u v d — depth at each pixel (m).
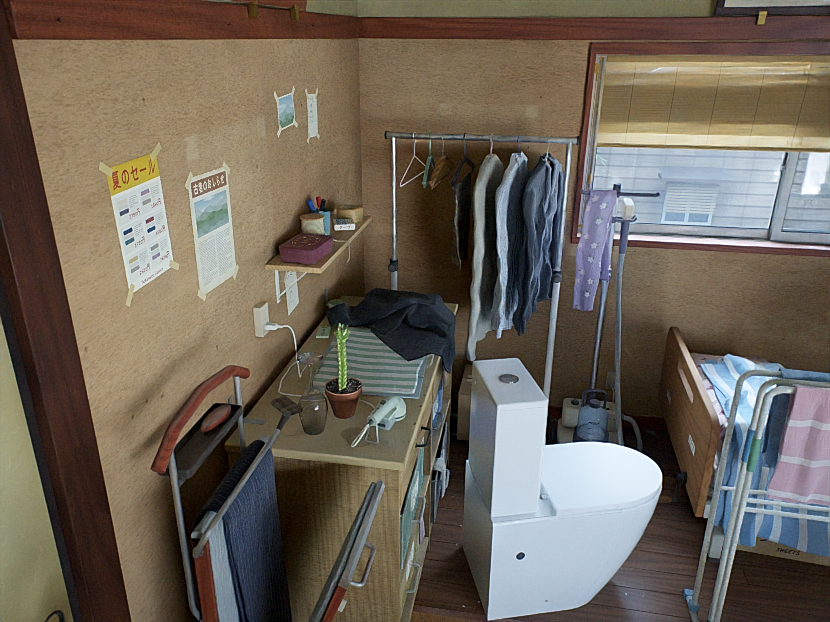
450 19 2.835
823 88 2.731
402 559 1.989
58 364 1.185
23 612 1.186
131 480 1.457
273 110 2.073
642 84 2.830
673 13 2.704
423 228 3.220
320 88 2.495
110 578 1.391
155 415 1.531
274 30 1.984
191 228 1.628
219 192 1.754
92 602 1.338
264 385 2.163
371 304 2.591
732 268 3.036
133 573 1.496
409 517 2.070
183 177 1.575
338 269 2.901
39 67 1.109
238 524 1.496
